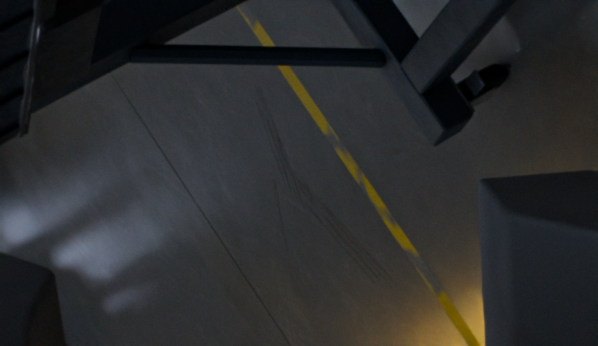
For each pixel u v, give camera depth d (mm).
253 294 4140
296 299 3882
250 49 2467
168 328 5015
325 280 3655
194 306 4649
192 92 3791
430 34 2355
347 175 3262
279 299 3987
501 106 2602
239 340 4440
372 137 3075
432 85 2462
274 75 3328
